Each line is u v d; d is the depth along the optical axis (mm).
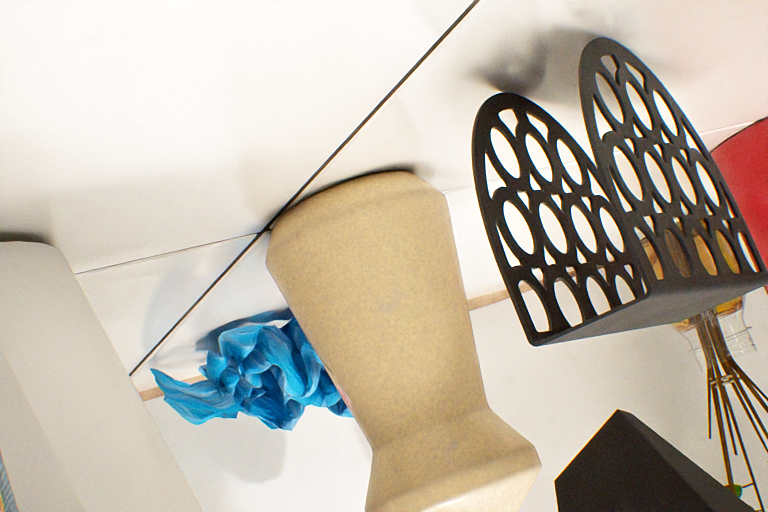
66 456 373
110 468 378
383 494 471
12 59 297
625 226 370
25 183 373
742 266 457
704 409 907
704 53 499
